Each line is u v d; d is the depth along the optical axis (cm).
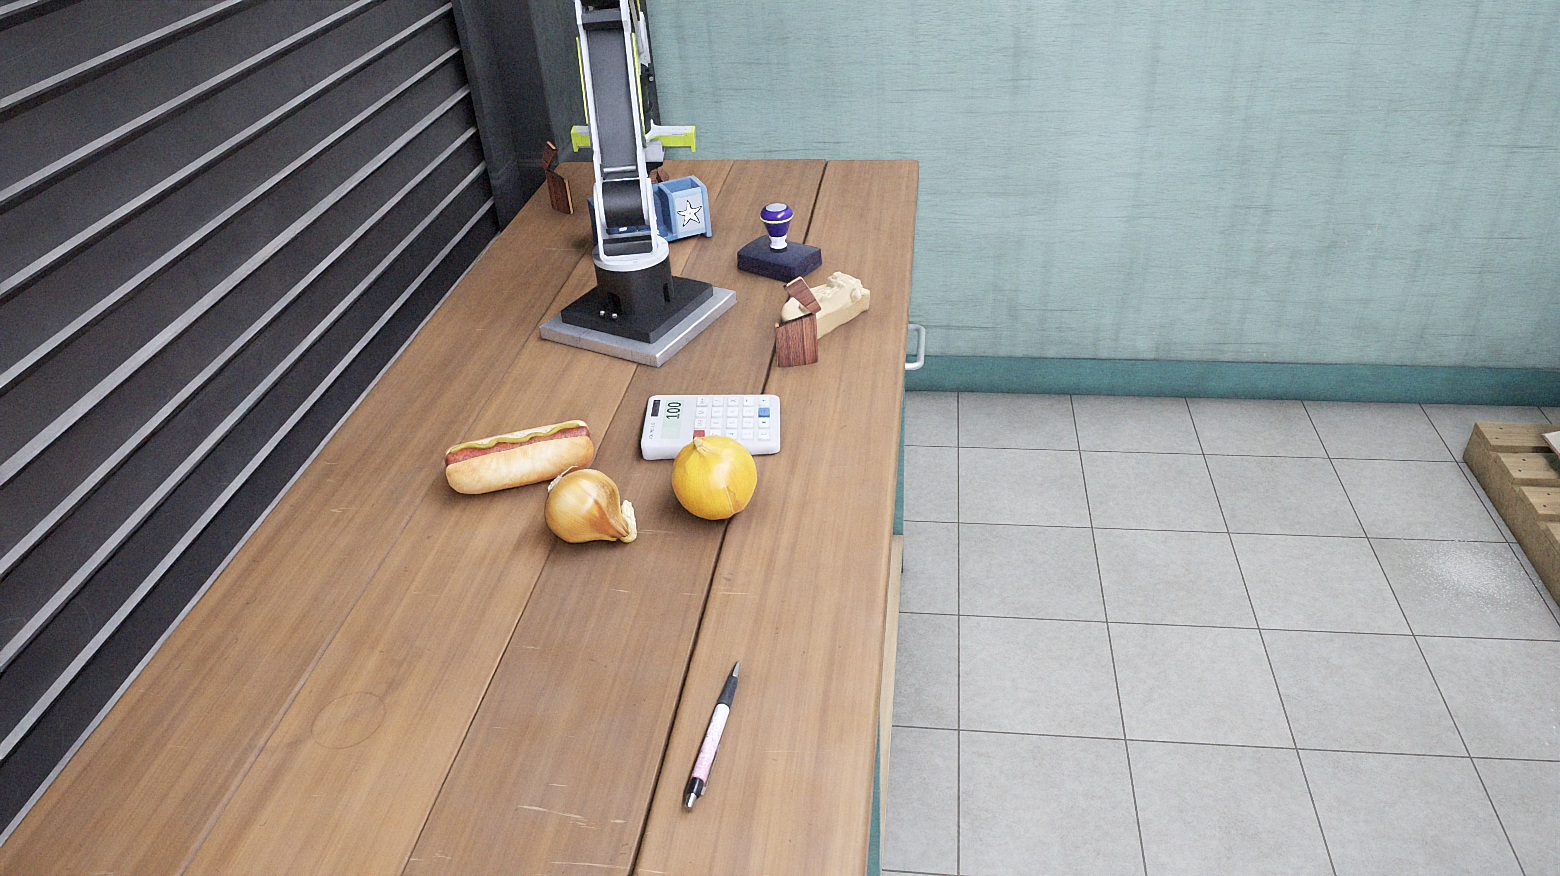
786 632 89.6
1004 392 286.4
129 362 102.3
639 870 71.8
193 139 110.5
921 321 278.3
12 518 89.7
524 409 120.8
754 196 169.5
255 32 120.2
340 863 73.2
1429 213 244.5
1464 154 235.7
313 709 85.1
